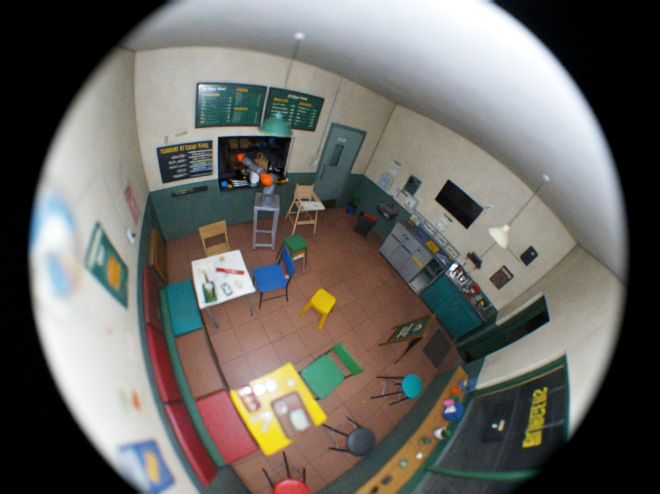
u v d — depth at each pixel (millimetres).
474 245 2787
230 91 1597
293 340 2358
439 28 267
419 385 1722
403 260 3651
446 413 1236
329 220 4416
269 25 588
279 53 1392
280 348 2228
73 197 354
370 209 4614
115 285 759
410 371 2486
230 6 303
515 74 242
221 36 736
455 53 372
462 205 2723
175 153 1761
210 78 1329
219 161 4912
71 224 242
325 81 2136
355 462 1420
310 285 3046
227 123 1922
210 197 2646
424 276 3493
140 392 591
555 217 1467
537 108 302
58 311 192
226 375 1762
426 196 3334
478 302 2769
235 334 2139
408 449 1005
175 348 1415
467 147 2363
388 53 708
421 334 2016
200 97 1432
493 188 2242
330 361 1898
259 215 3616
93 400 219
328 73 2036
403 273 3726
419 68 739
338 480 1189
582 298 727
